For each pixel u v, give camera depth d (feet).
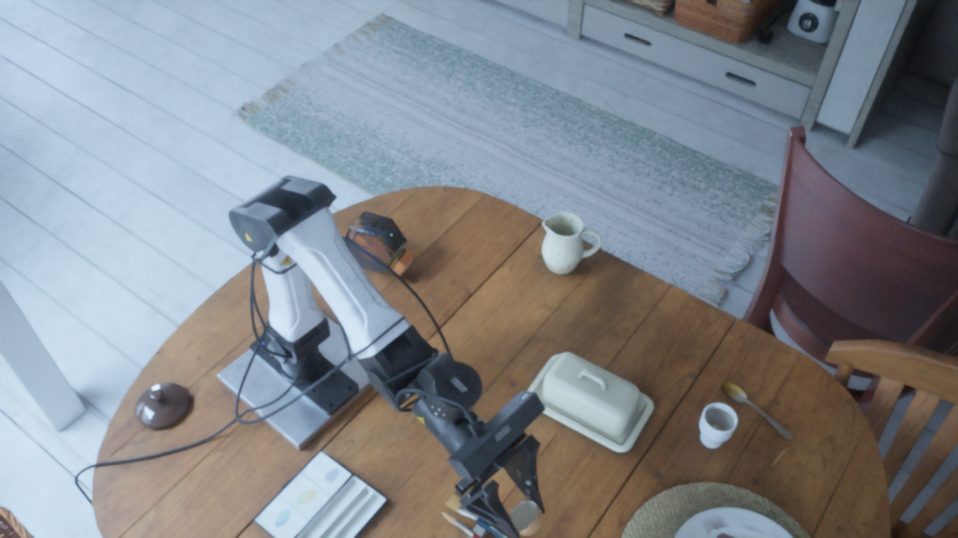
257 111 9.887
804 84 9.317
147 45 10.867
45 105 10.025
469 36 10.976
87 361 7.509
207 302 4.818
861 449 4.166
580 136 9.558
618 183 9.028
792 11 10.069
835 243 5.154
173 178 9.142
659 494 3.987
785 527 3.878
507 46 10.819
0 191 9.014
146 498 3.999
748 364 4.508
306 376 4.311
